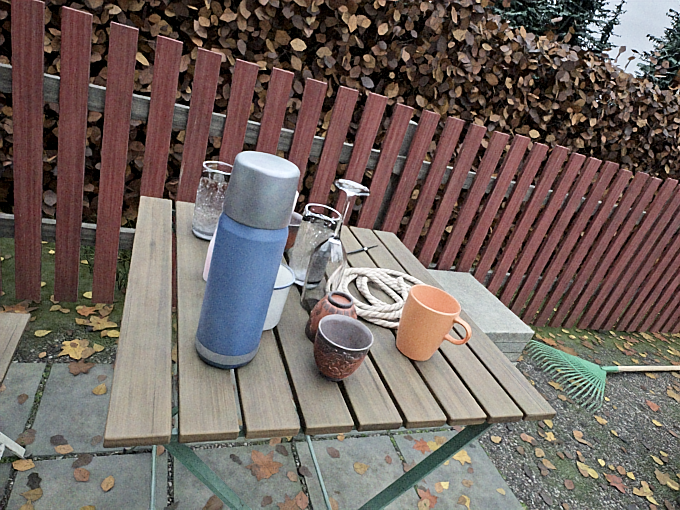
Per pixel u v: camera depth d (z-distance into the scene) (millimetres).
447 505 1348
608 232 2307
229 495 573
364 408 567
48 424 1206
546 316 2487
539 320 2485
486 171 1870
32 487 1053
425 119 1664
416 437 1560
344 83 2126
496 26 2208
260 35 1919
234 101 1421
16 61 1198
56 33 1688
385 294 860
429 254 1993
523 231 2109
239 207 467
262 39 1968
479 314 1744
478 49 2283
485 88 2496
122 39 1249
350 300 663
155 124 1381
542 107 2537
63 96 1270
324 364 569
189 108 1391
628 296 2646
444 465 1484
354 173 1680
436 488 1391
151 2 1750
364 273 860
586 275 2422
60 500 1048
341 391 599
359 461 1398
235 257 486
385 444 1492
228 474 1229
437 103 2280
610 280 2513
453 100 2289
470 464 1522
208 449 1280
